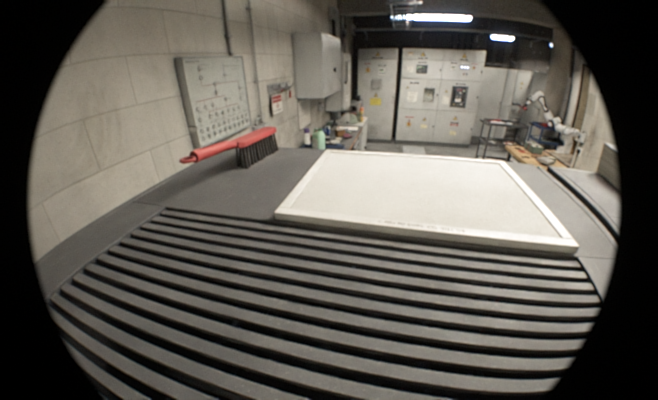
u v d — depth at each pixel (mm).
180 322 227
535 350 186
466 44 5015
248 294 256
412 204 380
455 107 5140
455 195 401
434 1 3543
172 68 1143
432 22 4992
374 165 525
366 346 204
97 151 857
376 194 411
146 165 1083
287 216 364
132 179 1021
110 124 893
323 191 426
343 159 563
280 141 2437
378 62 5122
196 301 248
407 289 639
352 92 6071
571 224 333
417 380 177
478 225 326
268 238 339
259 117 1953
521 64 4876
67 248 314
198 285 267
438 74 4935
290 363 460
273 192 451
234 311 238
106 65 831
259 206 407
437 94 5089
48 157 679
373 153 588
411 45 5314
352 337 212
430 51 4785
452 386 170
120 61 884
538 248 289
